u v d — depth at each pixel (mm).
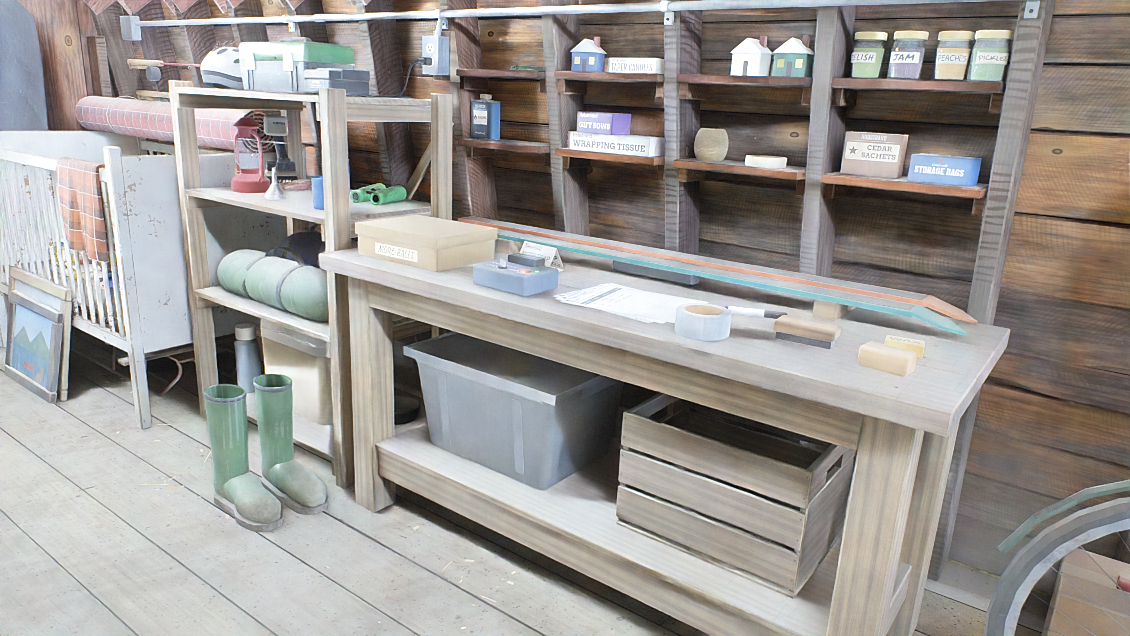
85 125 3594
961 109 1747
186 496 2320
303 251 2706
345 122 2130
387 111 2286
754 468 1592
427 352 2125
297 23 2849
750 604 1583
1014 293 1821
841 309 1699
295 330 2389
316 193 2313
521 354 2147
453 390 2086
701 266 1917
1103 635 1570
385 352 2181
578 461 2088
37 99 3516
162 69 3647
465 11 2299
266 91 2402
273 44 2324
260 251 2692
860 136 1793
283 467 2311
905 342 1456
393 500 2333
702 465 1668
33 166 2879
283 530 2168
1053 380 1842
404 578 1981
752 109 2045
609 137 2180
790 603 1592
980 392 1958
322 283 2376
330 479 2462
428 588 1946
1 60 3377
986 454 2007
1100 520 1319
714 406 1501
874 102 1854
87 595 1857
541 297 1751
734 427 1965
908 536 1775
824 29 1731
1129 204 1623
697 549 1721
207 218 2784
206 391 2212
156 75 3507
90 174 2553
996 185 1639
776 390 1361
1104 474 1850
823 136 1821
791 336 1505
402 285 1915
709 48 2056
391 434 2268
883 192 1919
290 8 2832
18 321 3099
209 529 2155
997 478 2013
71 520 2165
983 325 1700
